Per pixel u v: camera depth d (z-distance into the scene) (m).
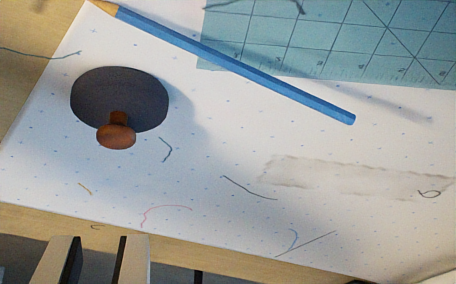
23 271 3.574
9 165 0.546
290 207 0.608
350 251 0.700
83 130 0.496
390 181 0.560
